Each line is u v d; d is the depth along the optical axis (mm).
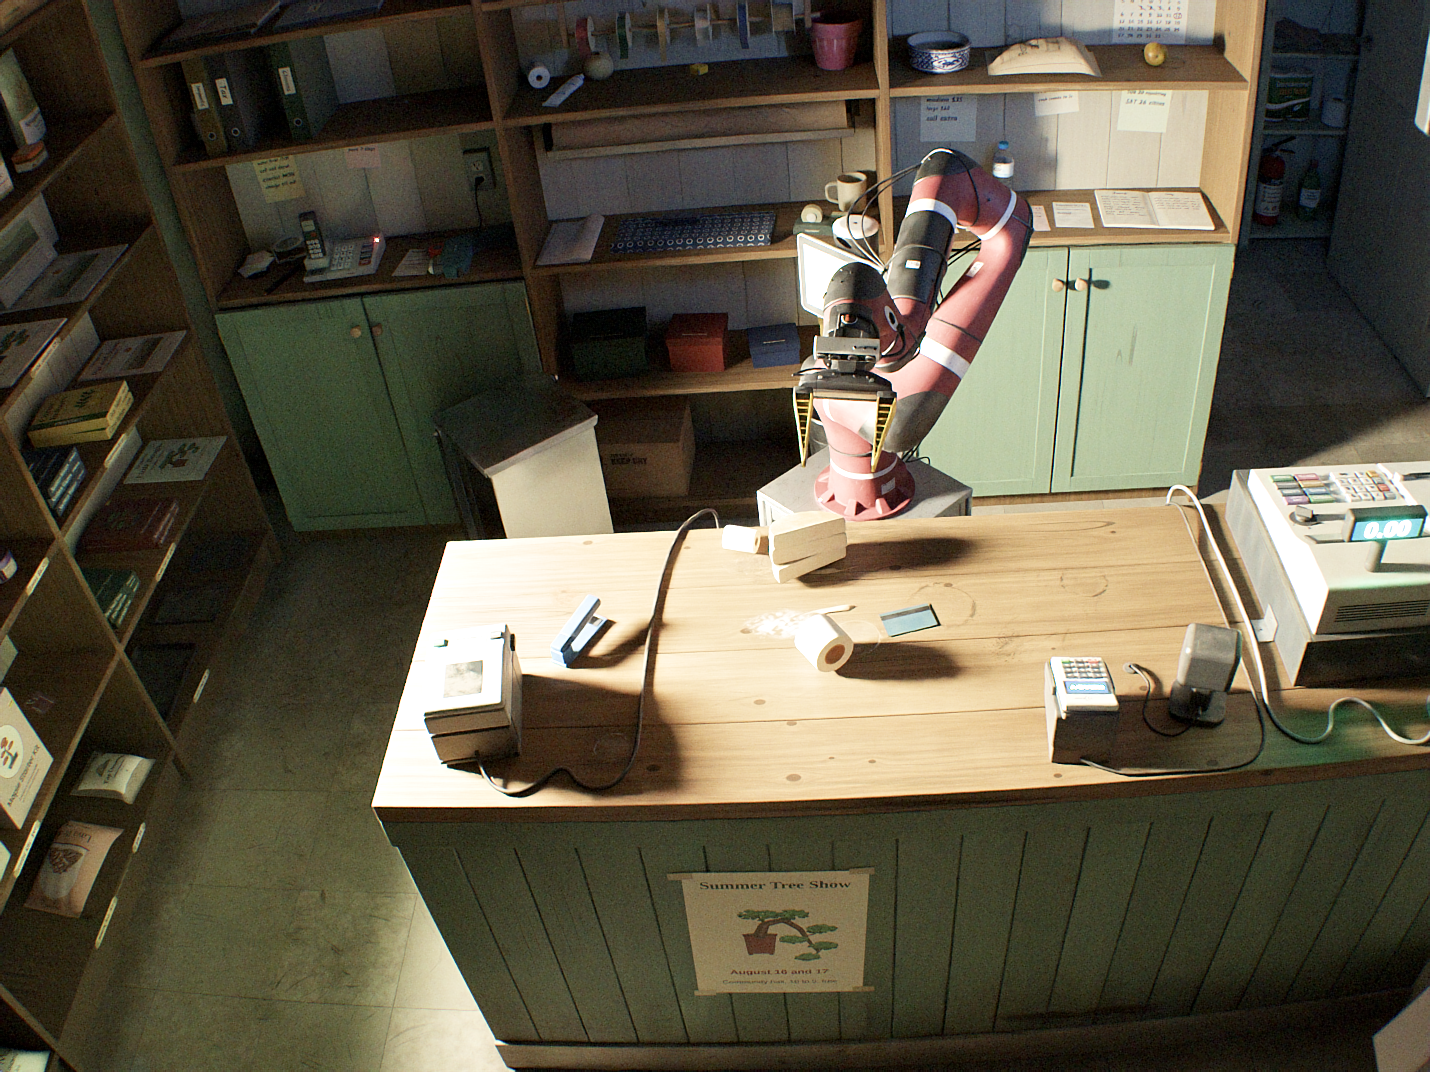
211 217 3191
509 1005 2234
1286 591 1830
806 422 1687
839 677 1936
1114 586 2029
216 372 3770
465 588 2181
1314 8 4271
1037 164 3208
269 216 3372
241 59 2895
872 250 2049
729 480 3687
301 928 2698
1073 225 3078
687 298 3523
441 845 1871
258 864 2850
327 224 3389
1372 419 3792
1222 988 2152
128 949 2665
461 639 1910
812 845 1850
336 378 3361
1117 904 1951
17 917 2581
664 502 3636
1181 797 1743
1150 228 3036
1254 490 2000
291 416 3449
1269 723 1764
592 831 1827
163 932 2702
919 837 1830
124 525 3065
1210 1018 2210
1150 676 1866
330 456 3540
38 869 2692
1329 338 4182
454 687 1816
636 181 3290
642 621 2076
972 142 3178
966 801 1748
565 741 1885
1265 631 1906
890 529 2195
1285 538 1860
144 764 2929
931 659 1946
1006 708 1851
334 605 3569
